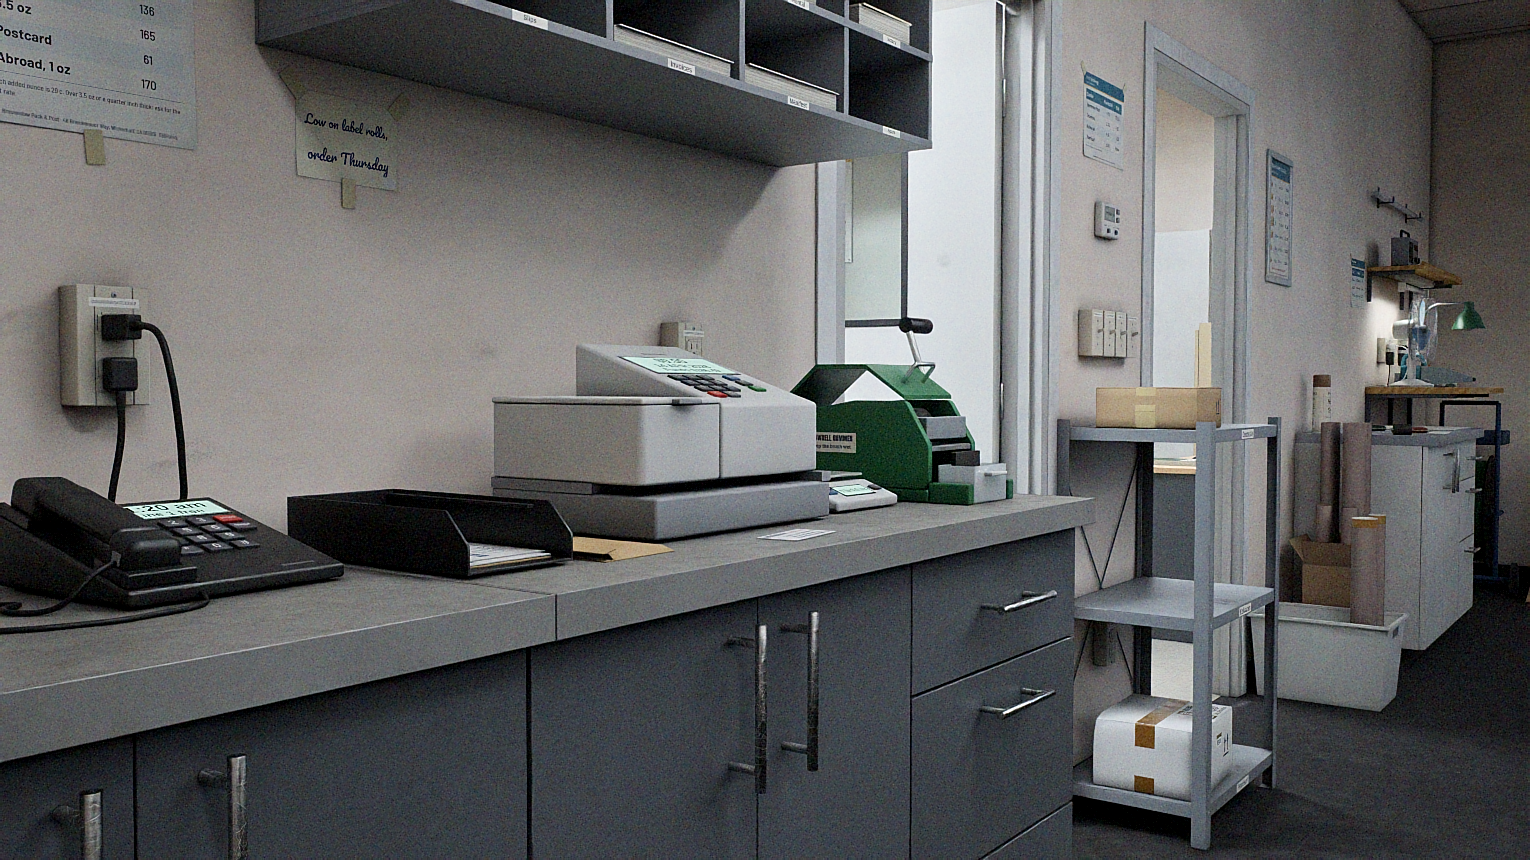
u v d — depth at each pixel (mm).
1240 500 4457
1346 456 4721
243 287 1423
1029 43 3099
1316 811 3277
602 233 1880
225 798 858
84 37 1278
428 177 1624
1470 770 3630
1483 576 6694
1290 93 4877
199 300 1382
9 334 1229
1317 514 4770
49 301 1258
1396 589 4843
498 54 1473
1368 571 4313
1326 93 5323
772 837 1364
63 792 773
